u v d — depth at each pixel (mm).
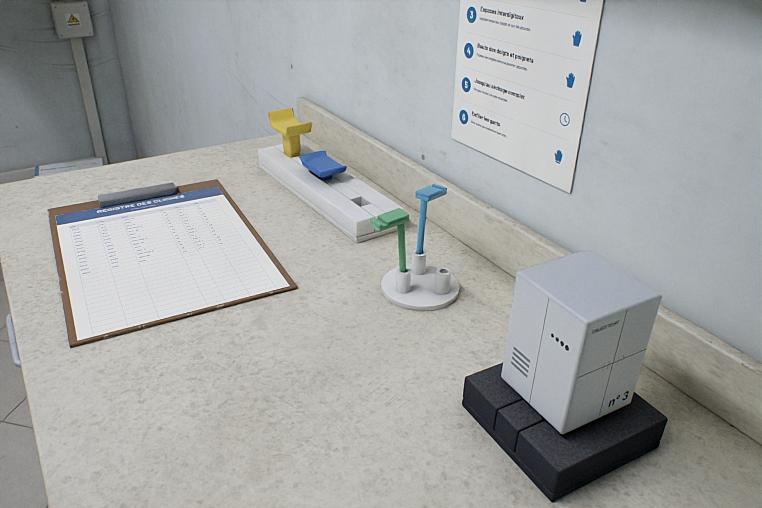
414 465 472
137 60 2167
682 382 540
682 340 530
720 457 482
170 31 1715
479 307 650
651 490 455
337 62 957
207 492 448
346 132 951
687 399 537
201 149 1024
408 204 850
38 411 514
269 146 1040
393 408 523
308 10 995
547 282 438
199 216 809
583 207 610
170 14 1673
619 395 461
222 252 731
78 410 516
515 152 668
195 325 617
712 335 516
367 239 769
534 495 450
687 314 540
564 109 596
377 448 485
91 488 450
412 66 793
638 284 437
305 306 647
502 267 712
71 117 2447
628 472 469
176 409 518
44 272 696
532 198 668
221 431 498
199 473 462
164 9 1711
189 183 908
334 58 962
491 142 697
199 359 573
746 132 458
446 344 597
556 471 430
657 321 547
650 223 549
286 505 440
